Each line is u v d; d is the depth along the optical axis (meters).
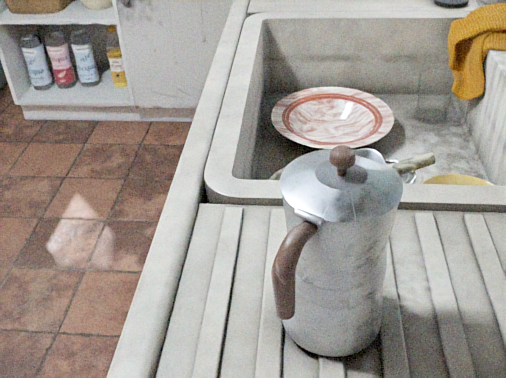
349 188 0.408
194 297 0.556
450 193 0.651
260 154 1.037
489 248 0.585
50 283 1.780
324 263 0.426
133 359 0.486
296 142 1.065
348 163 0.407
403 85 1.177
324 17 1.108
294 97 1.127
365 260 0.425
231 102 0.847
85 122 2.583
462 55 1.048
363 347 0.486
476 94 0.991
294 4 1.174
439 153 1.016
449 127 1.085
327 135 1.071
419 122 1.105
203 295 0.557
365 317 0.466
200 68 2.317
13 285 1.779
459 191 0.653
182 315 0.538
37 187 2.193
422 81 1.168
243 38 1.040
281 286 0.390
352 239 0.405
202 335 0.511
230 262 0.584
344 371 0.477
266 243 0.614
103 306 1.695
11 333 1.626
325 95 1.134
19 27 2.522
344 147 0.412
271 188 0.672
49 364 1.537
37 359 1.551
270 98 1.208
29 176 2.262
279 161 1.017
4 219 2.044
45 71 2.552
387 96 1.192
